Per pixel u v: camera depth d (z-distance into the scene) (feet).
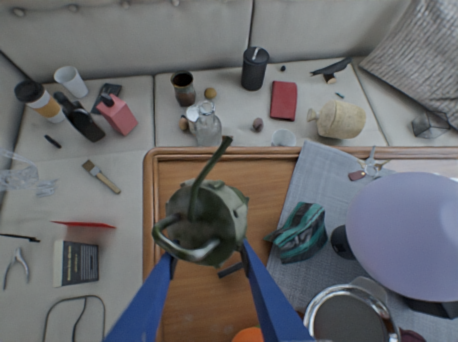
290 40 3.220
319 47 3.408
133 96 3.179
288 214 1.750
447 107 2.867
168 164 1.894
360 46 3.498
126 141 2.910
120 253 2.399
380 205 0.992
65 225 2.490
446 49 2.664
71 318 2.216
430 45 2.757
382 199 0.999
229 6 2.744
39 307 2.214
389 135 3.044
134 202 2.611
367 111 3.173
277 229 1.704
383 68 3.135
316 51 3.478
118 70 3.301
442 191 0.918
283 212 1.753
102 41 2.856
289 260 1.570
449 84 2.758
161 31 2.846
